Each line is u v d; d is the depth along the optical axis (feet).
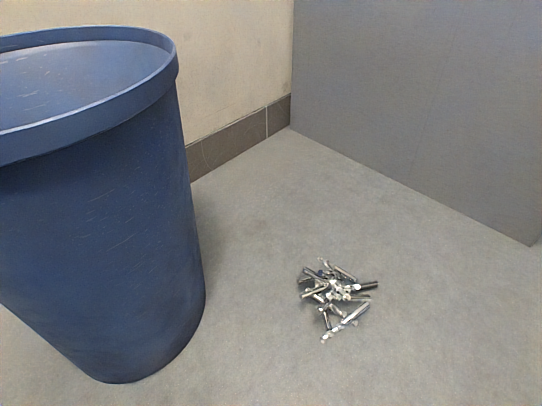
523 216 1.642
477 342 1.313
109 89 1.198
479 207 1.796
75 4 1.299
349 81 2.088
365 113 2.102
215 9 1.796
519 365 1.241
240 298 1.500
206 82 1.958
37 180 0.587
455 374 1.222
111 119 0.614
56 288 0.768
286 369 1.253
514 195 1.632
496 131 1.568
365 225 1.845
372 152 2.196
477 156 1.686
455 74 1.597
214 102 2.073
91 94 1.199
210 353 1.308
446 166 1.839
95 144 0.626
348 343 1.324
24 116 1.110
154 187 0.817
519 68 1.395
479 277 1.554
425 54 1.663
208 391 1.200
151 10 1.535
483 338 1.325
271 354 1.298
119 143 0.670
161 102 0.769
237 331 1.377
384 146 2.101
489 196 1.728
